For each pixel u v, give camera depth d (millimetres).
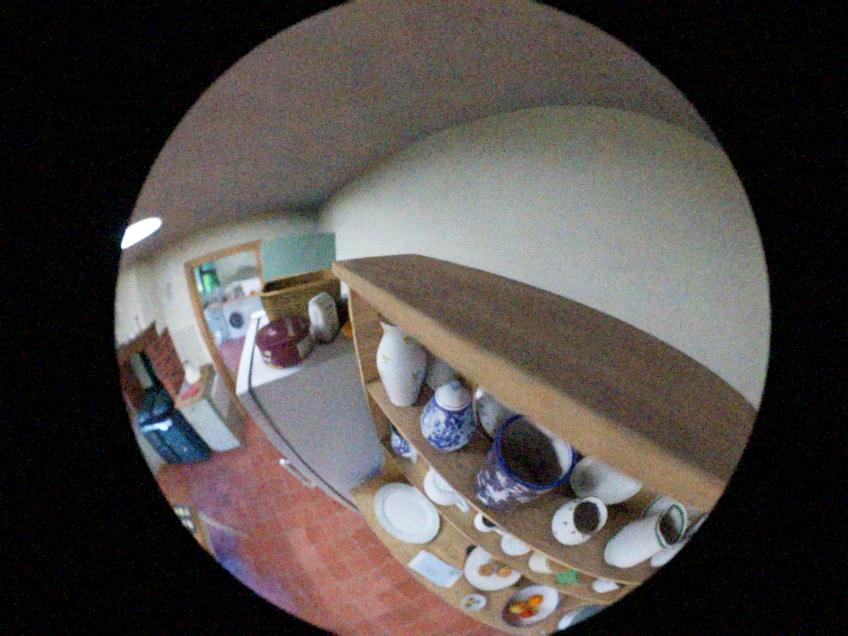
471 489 285
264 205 880
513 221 296
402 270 302
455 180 355
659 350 128
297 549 513
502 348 121
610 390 84
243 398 333
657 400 69
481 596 218
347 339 633
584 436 74
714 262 65
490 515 233
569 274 253
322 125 236
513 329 147
